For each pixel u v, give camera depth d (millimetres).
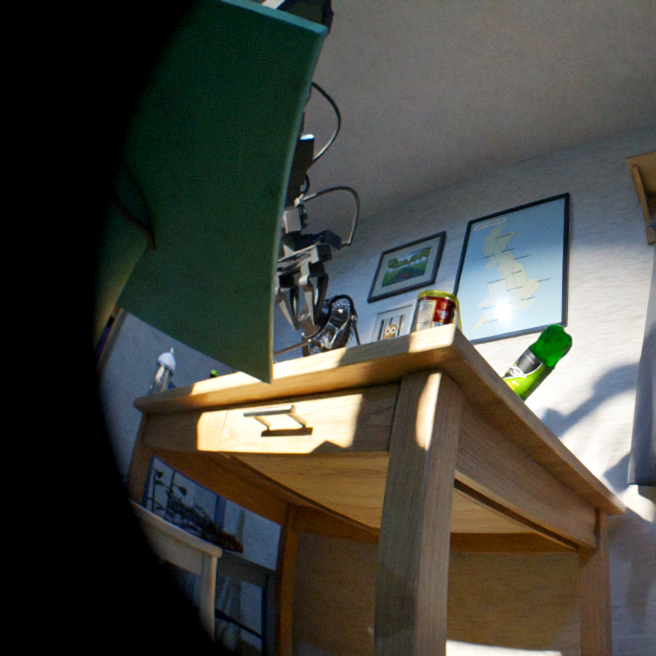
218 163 211
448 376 503
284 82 182
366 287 1904
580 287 1521
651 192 1643
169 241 253
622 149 1930
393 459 434
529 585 987
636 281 1468
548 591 967
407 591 340
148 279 284
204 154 203
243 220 251
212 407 619
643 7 1545
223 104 181
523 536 988
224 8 135
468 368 495
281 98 189
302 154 593
